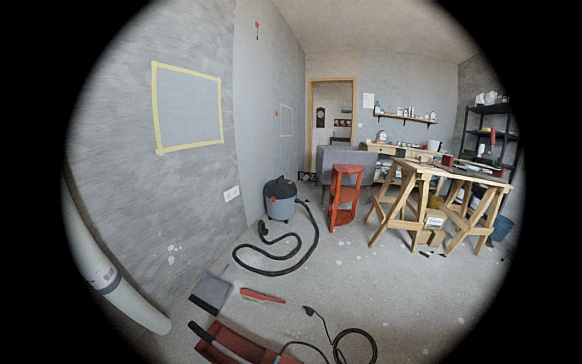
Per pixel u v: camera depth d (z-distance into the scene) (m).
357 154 1.484
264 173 1.493
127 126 0.333
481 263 0.546
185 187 0.656
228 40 0.668
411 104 1.918
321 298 0.668
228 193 0.992
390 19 0.959
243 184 1.169
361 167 1.179
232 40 0.698
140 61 0.288
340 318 0.543
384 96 2.064
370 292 0.661
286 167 2.095
